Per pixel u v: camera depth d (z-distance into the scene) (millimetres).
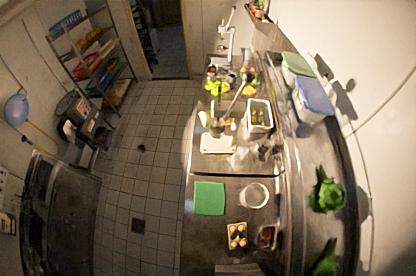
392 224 125
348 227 277
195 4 1466
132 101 2456
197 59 2317
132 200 1610
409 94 119
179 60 3102
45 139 1041
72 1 798
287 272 530
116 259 1160
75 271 646
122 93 2289
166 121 2227
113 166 1827
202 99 1288
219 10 1543
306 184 363
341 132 411
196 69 2511
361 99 306
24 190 572
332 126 459
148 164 1872
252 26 1719
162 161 1901
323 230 288
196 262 664
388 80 184
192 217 814
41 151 937
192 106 2381
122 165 1843
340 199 281
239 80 1432
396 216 122
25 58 500
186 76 2782
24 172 650
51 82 1034
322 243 268
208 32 1865
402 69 125
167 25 4098
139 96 2518
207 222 800
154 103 2419
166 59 3146
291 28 723
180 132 2132
